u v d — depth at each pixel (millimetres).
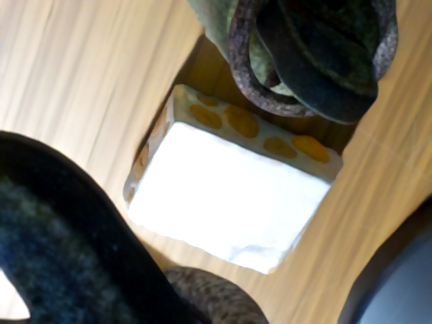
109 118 310
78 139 313
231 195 301
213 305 83
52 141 313
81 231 71
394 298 332
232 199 302
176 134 291
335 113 187
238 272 340
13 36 295
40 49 298
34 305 73
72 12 292
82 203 73
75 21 294
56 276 72
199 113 295
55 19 293
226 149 293
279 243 308
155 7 293
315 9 202
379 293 332
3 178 70
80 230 71
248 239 308
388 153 321
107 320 73
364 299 335
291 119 313
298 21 194
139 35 297
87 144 314
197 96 302
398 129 317
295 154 302
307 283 344
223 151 293
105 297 72
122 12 293
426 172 325
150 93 306
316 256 339
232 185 299
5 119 308
